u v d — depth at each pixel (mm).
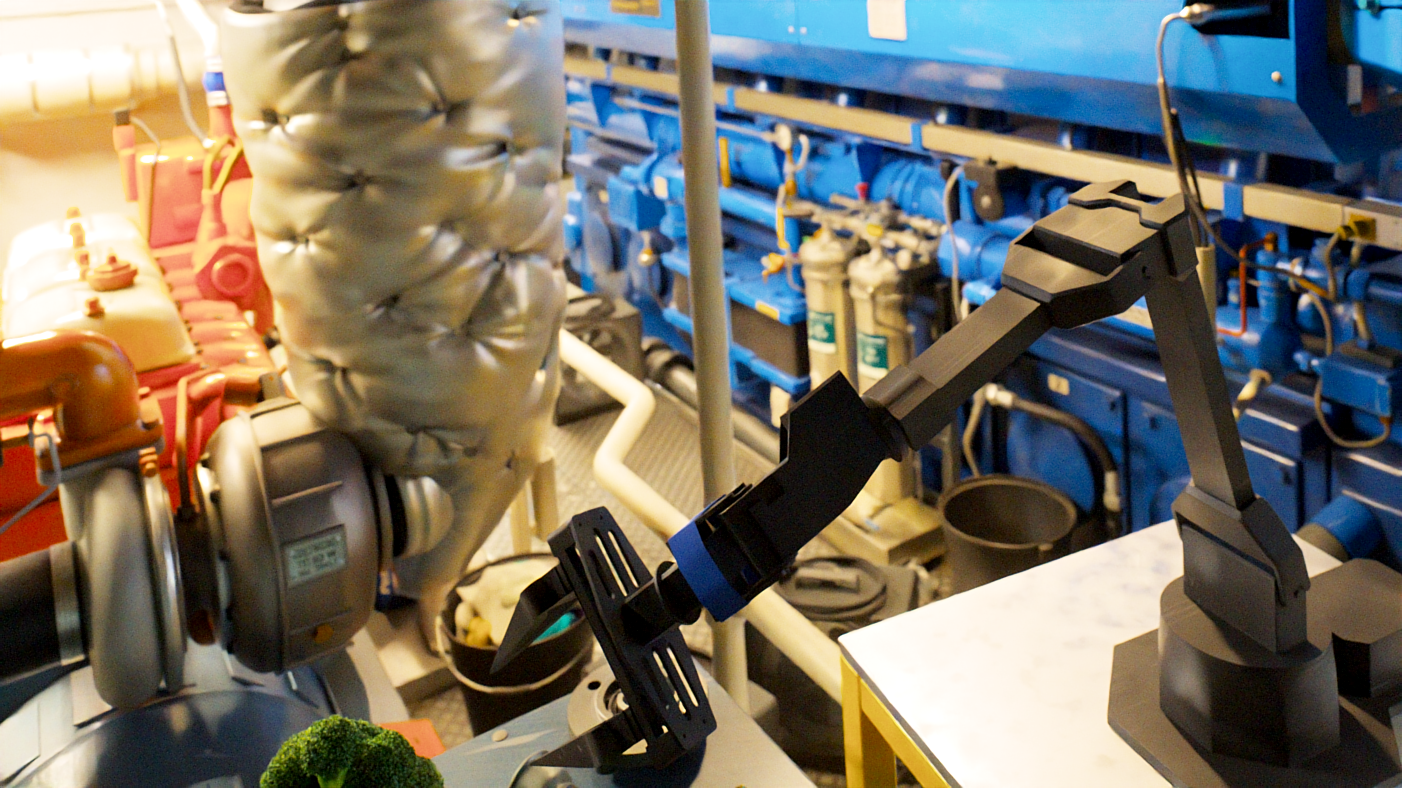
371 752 773
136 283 1795
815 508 681
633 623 701
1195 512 881
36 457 1303
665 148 3674
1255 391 1777
